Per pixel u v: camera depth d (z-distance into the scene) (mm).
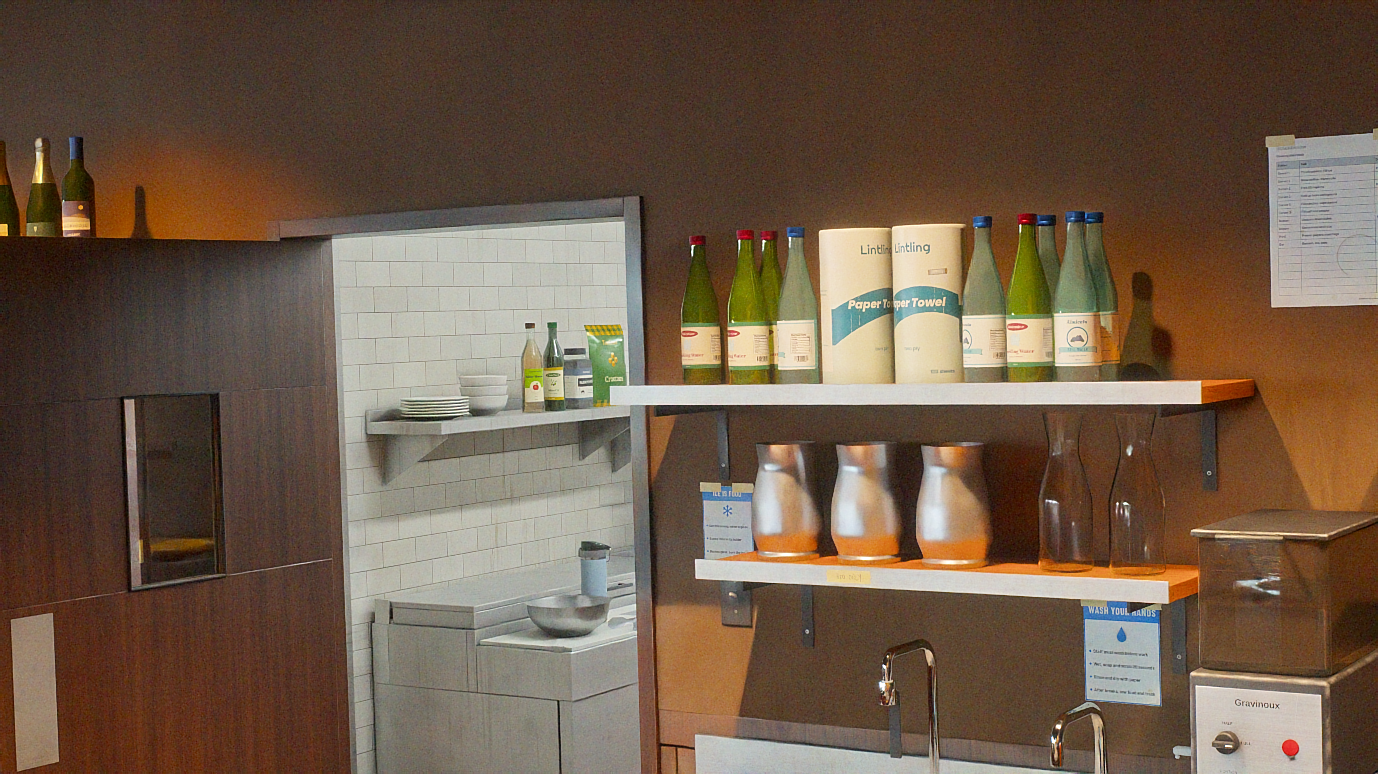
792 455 3749
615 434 7125
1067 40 3608
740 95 3978
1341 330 3372
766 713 4010
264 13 4654
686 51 4041
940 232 3512
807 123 3900
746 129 3974
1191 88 3491
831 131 3873
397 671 6223
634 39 4107
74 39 5002
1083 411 3623
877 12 3809
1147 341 3553
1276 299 3426
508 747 6002
